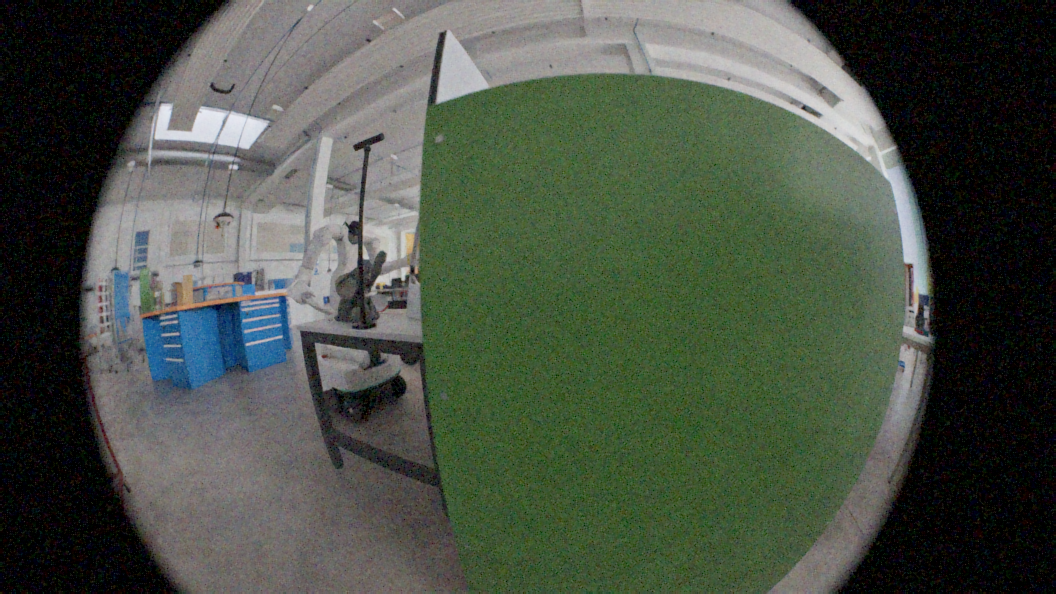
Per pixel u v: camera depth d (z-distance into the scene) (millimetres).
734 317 180
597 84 181
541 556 290
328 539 564
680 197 181
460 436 291
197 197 5420
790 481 157
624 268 209
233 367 2089
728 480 194
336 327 787
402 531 692
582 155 203
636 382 219
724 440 194
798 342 153
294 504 666
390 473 1010
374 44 2567
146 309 1886
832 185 97
